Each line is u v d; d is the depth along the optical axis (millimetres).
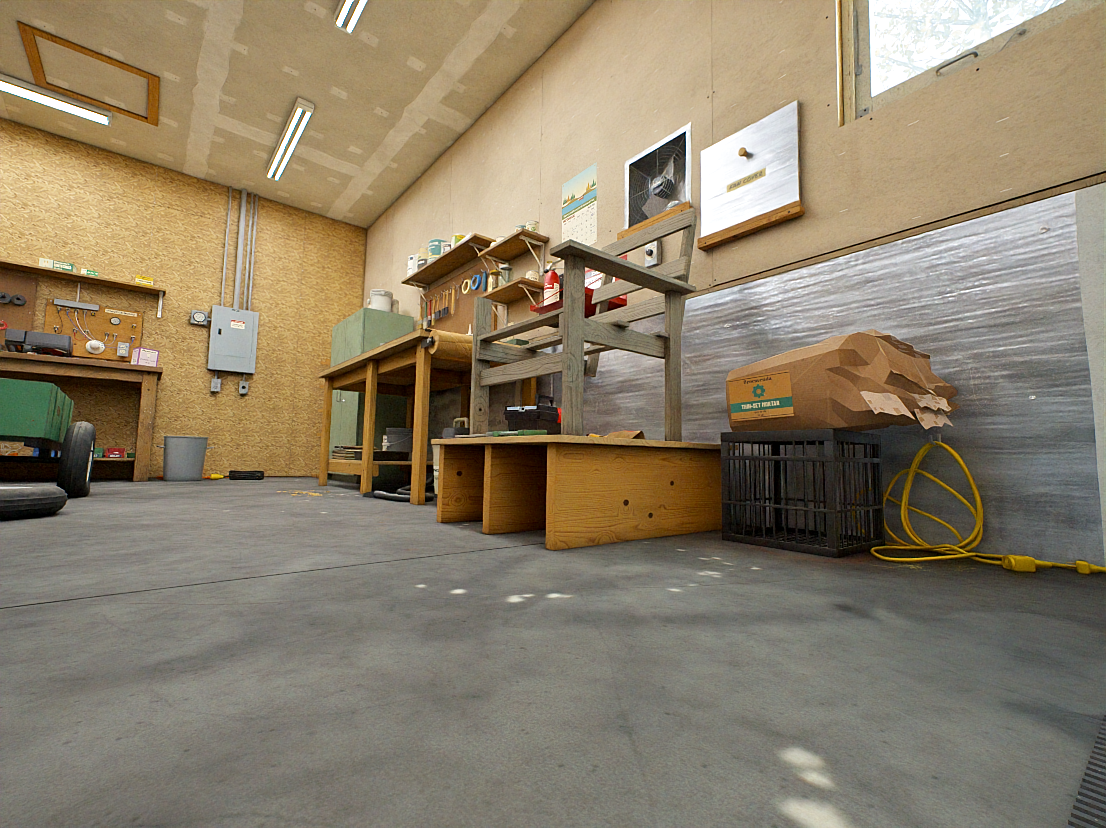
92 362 3767
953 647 676
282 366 5118
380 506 2344
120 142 4263
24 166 4059
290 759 399
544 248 3059
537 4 2876
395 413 4297
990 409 1370
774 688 539
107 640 644
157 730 439
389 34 3101
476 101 3657
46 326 4062
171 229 4618
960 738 452
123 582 926
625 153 2574
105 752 407
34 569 1019
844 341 1337
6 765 391
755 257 1969
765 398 1473
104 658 589
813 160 1822
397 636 669
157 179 4578
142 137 4185
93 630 679
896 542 1514
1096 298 1236
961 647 677
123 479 4180
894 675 581
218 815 338
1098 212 1245
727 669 585
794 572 1109
